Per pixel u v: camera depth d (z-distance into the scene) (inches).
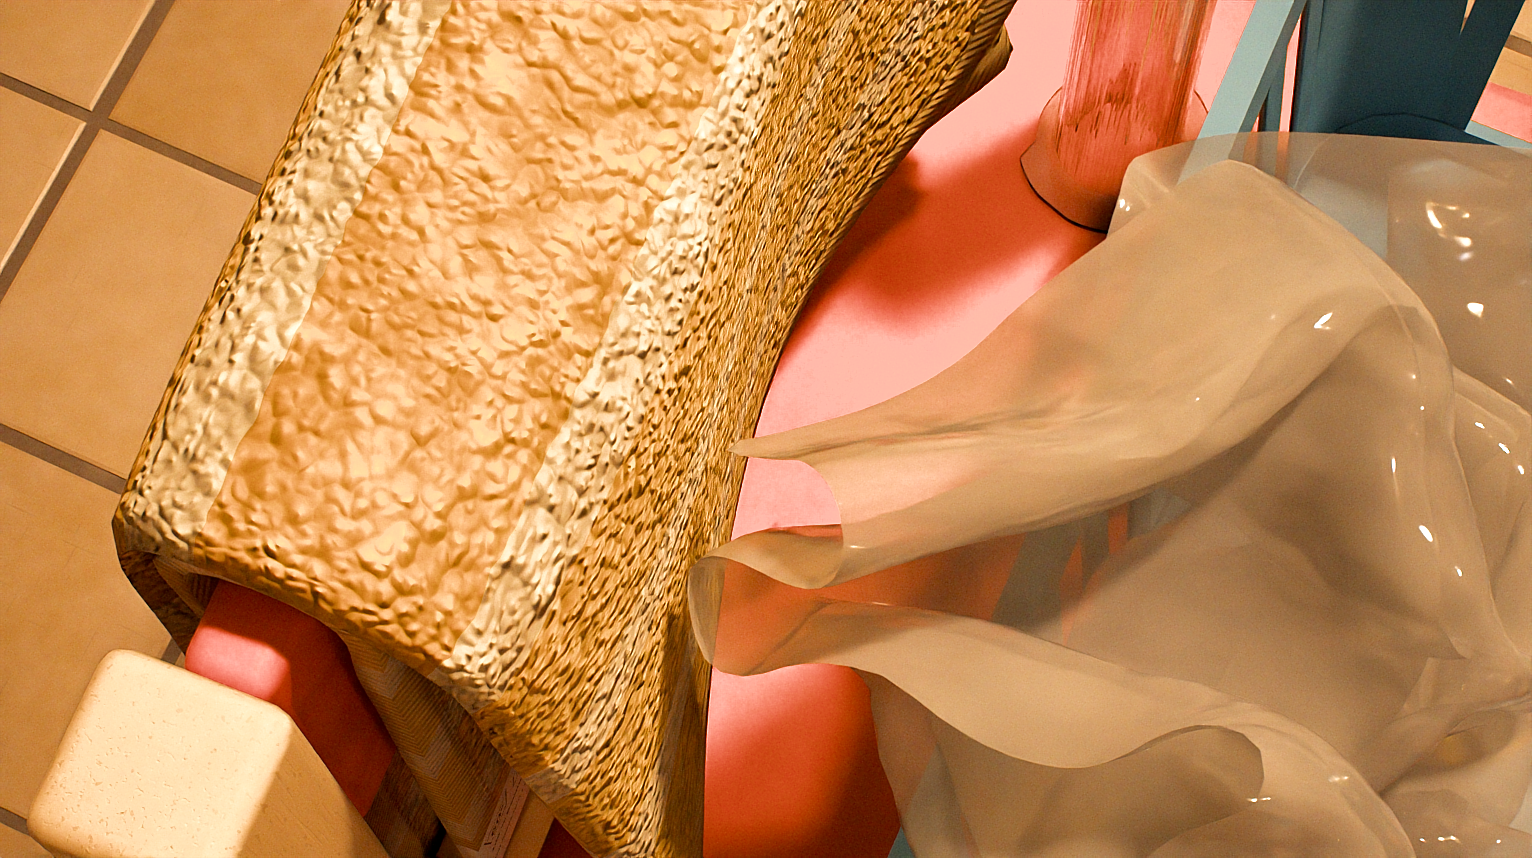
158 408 16.49
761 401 22.28
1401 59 24.68
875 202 25.82
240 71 38.45
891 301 25.54
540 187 16.40
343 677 17.44
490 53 16.52
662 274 16.81
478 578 16.13
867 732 24.38
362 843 18.15
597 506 16.79
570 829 19.10
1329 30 23.59
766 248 19.64
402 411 15.96
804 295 22.54
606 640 17.76
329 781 16.88
